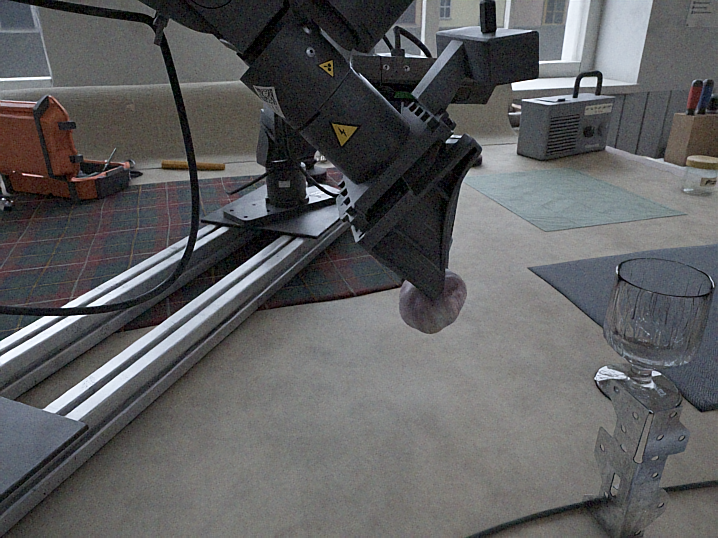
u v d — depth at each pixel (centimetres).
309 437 47.3
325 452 45.7
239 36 30.2
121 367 50.1
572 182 116.7
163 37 35.3
